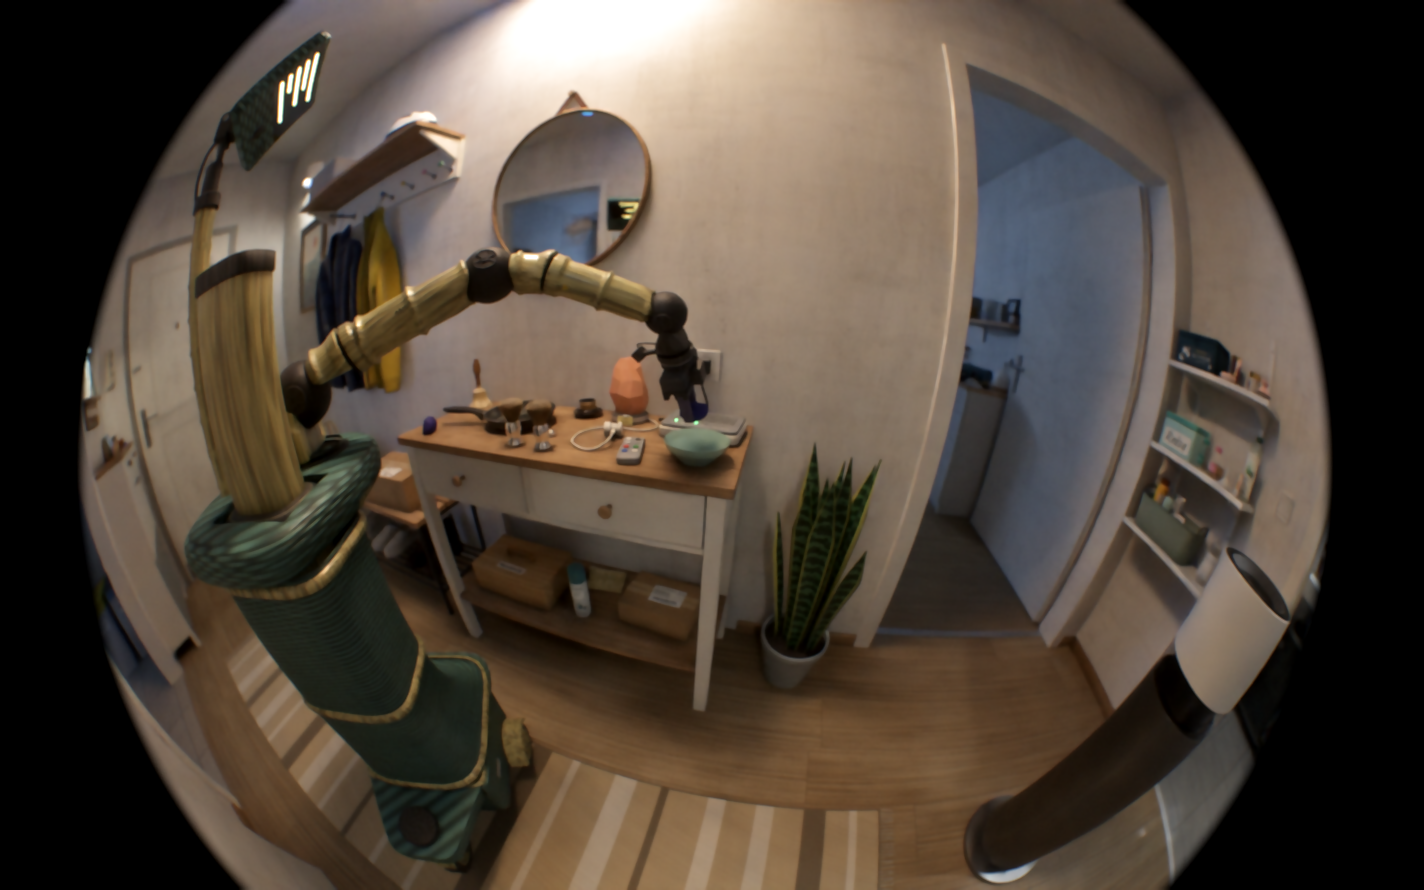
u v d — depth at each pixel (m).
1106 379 0.941
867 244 0.792
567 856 0.553
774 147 0.734
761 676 1.164
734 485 0.698
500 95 0.737
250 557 0.208
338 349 0.380
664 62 0.656
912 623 1.369
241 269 0.156
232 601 0.798
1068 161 0.936
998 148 1.351
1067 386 1.219
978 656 1.157
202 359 0.155
